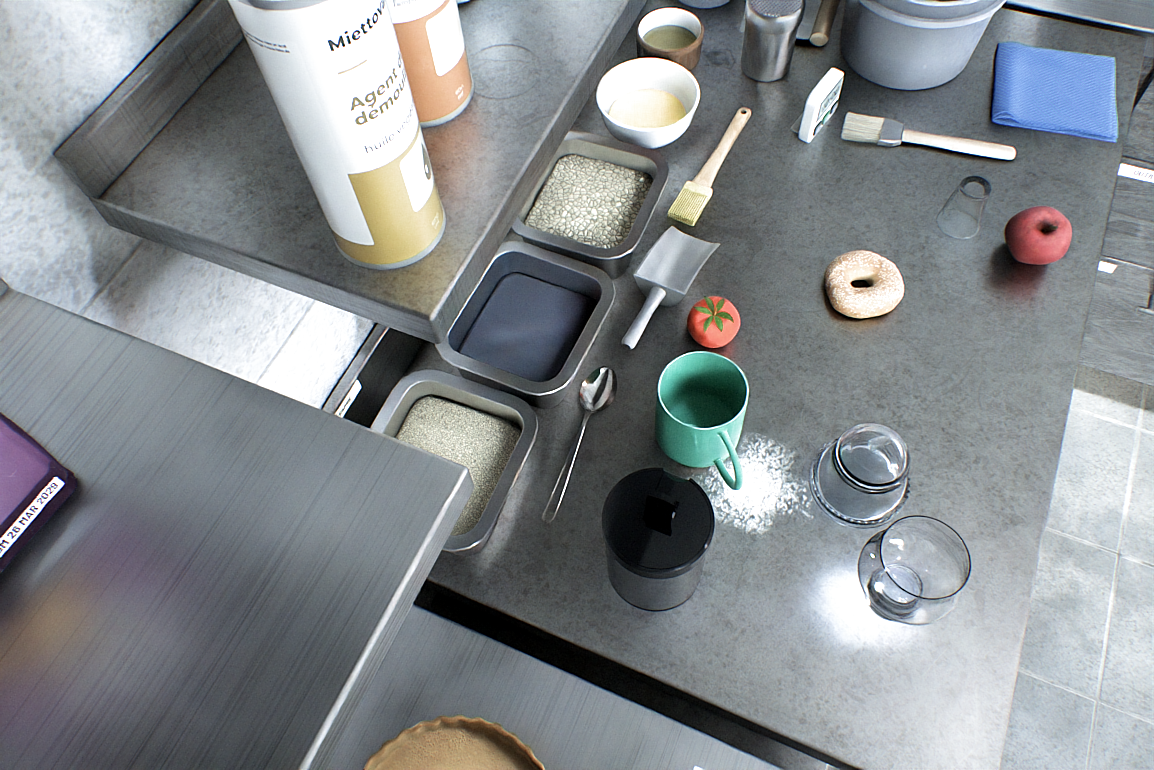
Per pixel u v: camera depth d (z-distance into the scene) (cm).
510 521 92.0
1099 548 179.9
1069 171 111.9
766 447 94.9
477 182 53.9
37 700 39.8
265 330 76.7
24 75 48.8
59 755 38.6
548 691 83.5
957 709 81.2
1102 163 112.3
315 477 44.6
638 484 80.1
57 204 53.4
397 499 43.8
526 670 84.5
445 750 80.9
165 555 42.9
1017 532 89.1
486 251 53.0
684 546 77.0
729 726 124.6
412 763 80.5
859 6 114.7
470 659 85.2
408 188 46.8
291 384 83.4
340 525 43.2
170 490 44.6
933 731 80.4
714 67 124.1
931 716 81.0
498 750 80.7
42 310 50.5
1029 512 90.1
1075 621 172.9
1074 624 172.7
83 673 40.3
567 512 92.2
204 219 53.4
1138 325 171.5
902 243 107.5
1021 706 165.7
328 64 38.8
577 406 98.4
